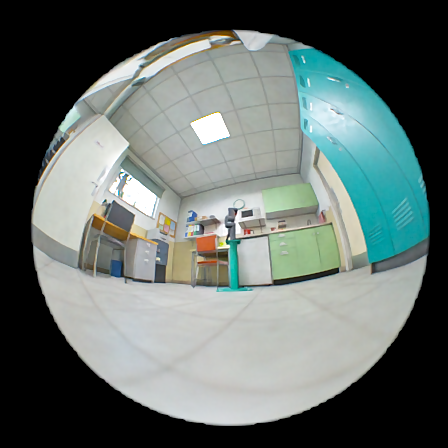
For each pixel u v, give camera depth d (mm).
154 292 868
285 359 109
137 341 127
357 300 222
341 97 226
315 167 1994
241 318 386
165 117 1530
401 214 170
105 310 191
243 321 351
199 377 76
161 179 3129
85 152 583
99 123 588
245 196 3270
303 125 1039
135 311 302
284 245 1958
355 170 524
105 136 827
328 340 115
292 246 1908
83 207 740
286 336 195
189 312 447
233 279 1653
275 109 1498
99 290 355
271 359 119
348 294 330
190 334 232
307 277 1697
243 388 55
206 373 88
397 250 204
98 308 174
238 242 1915
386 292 120
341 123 423
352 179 597
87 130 436
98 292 317
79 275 399
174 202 3667
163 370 72
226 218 1989
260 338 211
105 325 117
